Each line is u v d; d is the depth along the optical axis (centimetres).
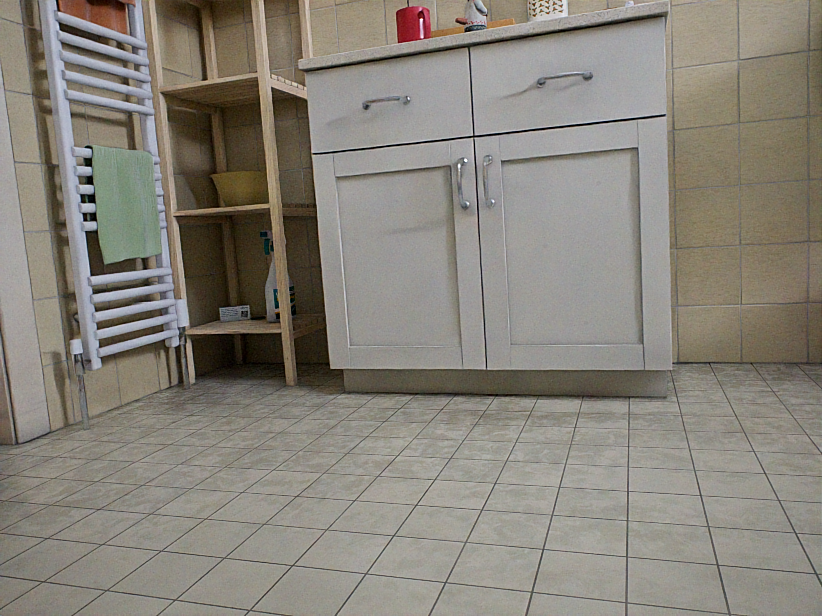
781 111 163.5
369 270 160.2
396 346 160.2
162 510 104.0
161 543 92.6
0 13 143.5
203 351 207.7
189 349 193.3
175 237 188.8
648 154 136.5
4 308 141.9
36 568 87.8
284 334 181.5
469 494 102.0
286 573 82.0
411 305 158.0
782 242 167.2
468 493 102.4
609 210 141.1
